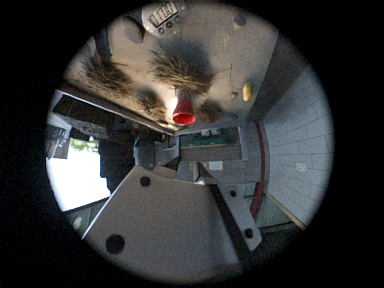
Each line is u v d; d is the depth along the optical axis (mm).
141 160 4121
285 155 519
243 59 59
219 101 269
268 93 502
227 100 251
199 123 522
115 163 2190
